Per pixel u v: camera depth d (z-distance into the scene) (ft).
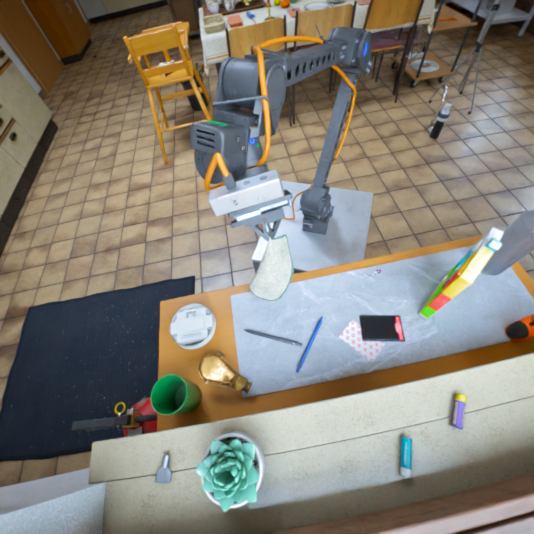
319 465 1.198
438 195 5.829
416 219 5.570
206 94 7.565
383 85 8.399
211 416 1.742
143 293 5.430
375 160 6.631
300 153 7.106
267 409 1.724
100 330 5.117
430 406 1.260
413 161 6.463
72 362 4.847
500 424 1.182
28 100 8.091
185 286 5.393
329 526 0.964
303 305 2.053
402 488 1.116
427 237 5.314
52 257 6.291
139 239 6.227
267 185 0.967
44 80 11.399
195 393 1.694
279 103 1.138
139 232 6.342
